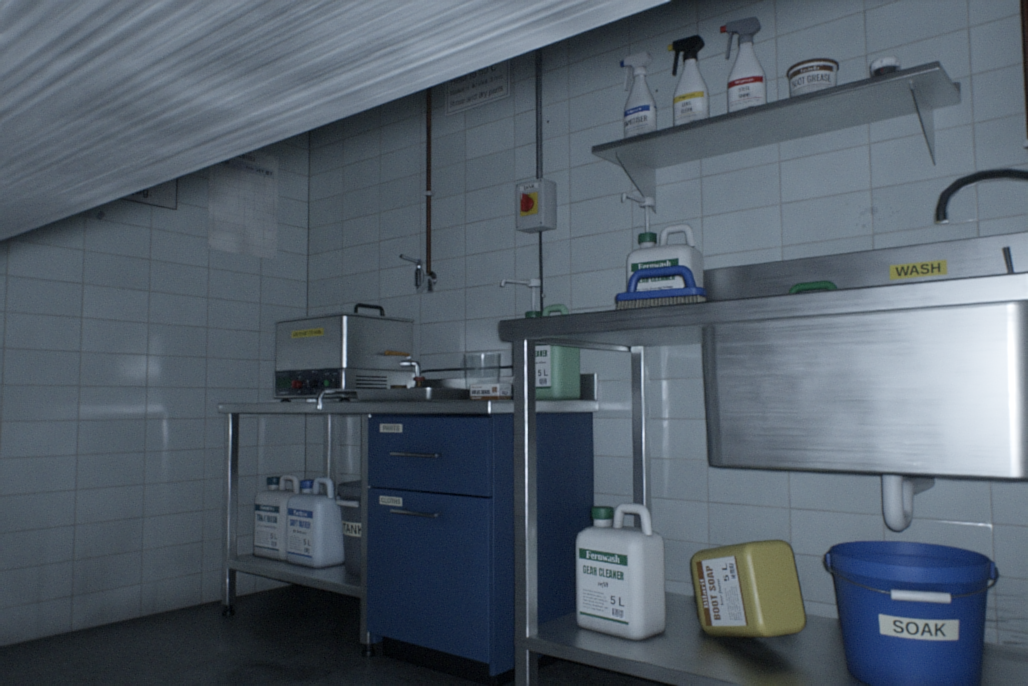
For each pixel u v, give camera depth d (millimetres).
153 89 335
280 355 2672
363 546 2260
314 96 344
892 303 1282
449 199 2788
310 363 2567
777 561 1613
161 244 2795
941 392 1275
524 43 295
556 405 2184
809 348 1408
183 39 290
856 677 1454
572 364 2302
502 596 1988
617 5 267
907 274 1823
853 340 1362
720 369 1512
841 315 1344
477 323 2676
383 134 3026
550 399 2269
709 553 1715
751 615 1573
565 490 2222
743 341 1485
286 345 2654
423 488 2108
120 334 2669
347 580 2351
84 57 304
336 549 2571
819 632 1755
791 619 1582
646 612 1708
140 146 408
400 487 2164
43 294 2488
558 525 2188
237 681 2041
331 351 2503
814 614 1936
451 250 2769
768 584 1589
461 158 2762
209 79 325
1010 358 1217
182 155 423
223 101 349
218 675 2087
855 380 1358
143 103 351
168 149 413
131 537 2664
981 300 1203
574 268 2437
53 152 417
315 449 3187
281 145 3208
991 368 1232
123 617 2632
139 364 2714
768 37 2086
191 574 2825
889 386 1324
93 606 2559
